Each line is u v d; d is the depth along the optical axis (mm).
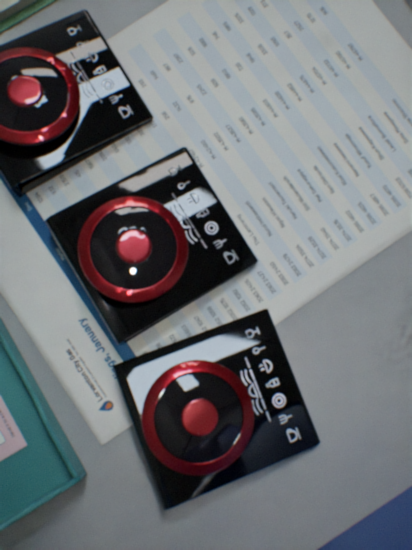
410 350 394
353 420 389
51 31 411
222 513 383
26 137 379
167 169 400
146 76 419
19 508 379
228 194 407
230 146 412
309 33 421
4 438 383
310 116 413
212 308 398
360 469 385
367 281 400
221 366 368
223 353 382
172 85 417
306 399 391
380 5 423
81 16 417
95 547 381
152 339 396
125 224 372
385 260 401
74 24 415
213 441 356
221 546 380
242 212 406
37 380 394
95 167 410
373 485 384
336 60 418
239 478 370
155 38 422
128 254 367
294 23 422
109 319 376
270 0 424
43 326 398
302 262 401
